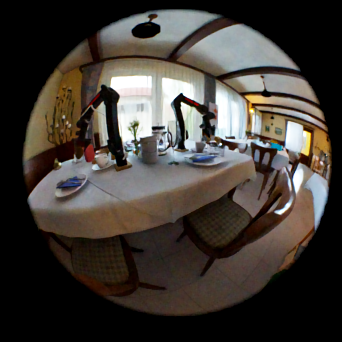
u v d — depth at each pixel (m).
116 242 0.282
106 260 0.168
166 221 0.322
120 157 0.412
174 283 0.285
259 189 1.276
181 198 0.308
